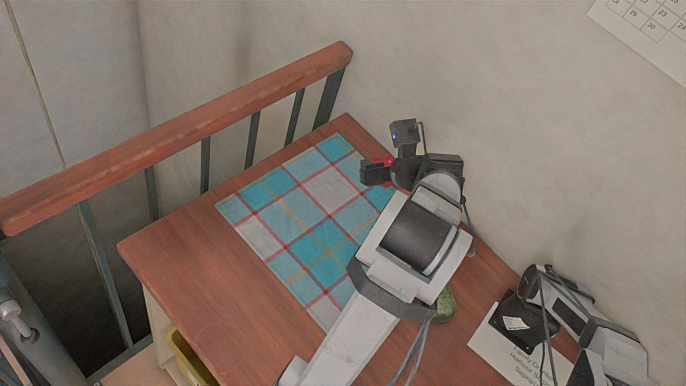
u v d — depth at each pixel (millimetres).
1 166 1735
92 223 843
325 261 921
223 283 857
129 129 2057
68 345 3073
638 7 627
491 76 829
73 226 2259
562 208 855
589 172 787
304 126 1295
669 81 645
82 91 1747
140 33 1740
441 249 508
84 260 2521
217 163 1813
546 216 887
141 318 3572
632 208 765
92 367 3588
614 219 796
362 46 1007
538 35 739
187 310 819
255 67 1325
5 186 1812
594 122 742
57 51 1566
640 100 682
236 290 856
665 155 693
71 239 2319
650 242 771
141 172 2326
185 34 1511
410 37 909
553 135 800
